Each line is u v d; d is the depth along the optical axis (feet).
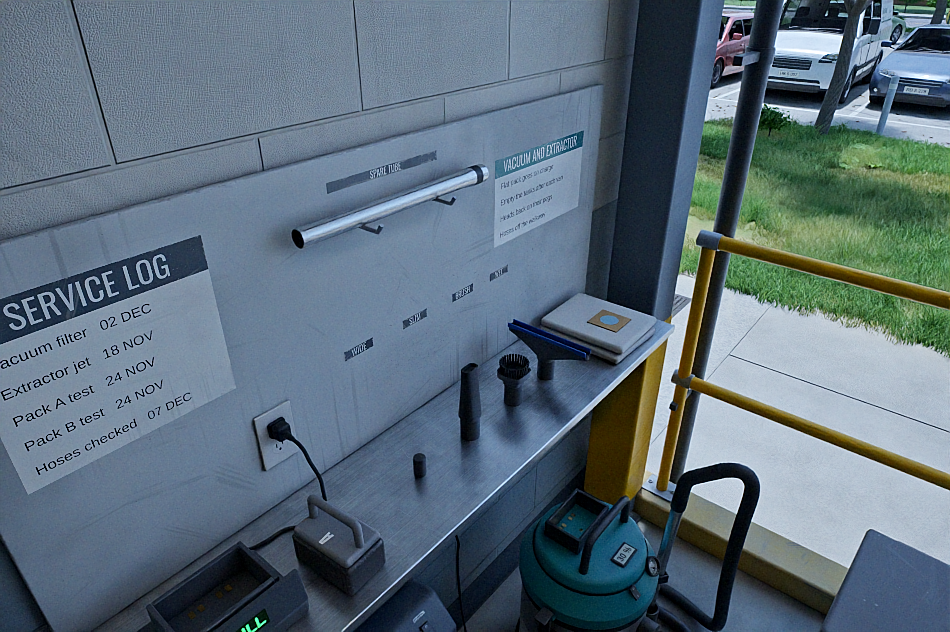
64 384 2.564
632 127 5.441
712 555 7.190
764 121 31.946
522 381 4.432
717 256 6.414
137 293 2.685
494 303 4.910
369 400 4.108
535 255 5.163
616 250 6.025
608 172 5.815
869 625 3.950
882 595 4.139
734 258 18.963
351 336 3.790
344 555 3.134
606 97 5.356
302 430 3.718
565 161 5.061
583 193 5.463
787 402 13.217
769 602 6.650
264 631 2.898
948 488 5.434
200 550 3.399
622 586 4.964
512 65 4.245
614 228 5.963
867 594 4.147
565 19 4.547
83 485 2.765
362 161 3.427
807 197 23.657
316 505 3.243
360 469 4.014
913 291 5.039
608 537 5.287
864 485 11.096
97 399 2.692
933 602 4.087
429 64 3.654
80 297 2.507
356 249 3.598
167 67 2.540
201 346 3.010
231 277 3.021
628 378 6.512
